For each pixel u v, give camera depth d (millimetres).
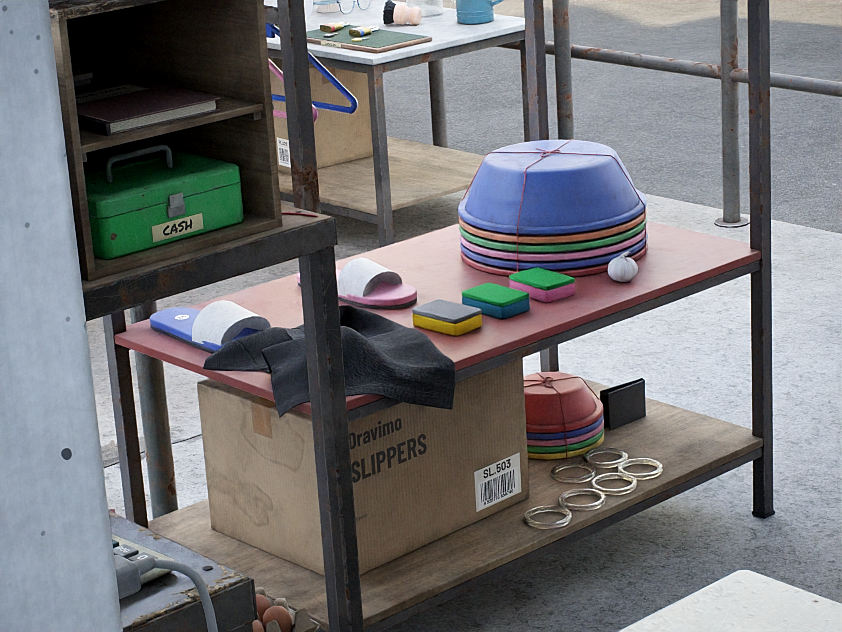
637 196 3695
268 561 3401
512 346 3283
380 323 3351
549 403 3736
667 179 6195
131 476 3515
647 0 9139
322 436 3051
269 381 3170
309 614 3207
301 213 2636
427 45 5476
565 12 5830
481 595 3593
